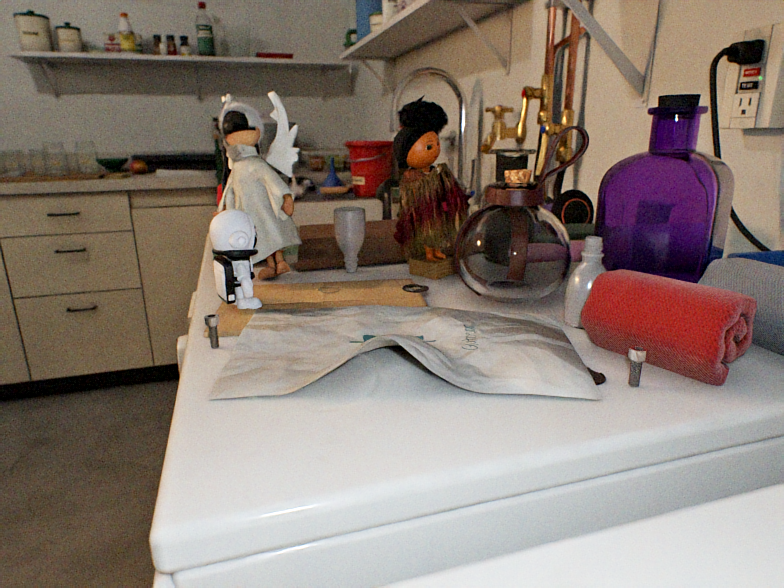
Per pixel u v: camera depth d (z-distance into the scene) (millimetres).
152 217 2104
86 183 1987
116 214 2063
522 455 246
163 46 2312
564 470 250
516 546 255
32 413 2094
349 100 2778
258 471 236
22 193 1936
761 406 287
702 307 300
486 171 1398
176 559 203
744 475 291
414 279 543
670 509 281
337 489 223
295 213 1600
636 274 349
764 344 356
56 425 2005
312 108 2735
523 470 243
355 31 1983
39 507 1562
